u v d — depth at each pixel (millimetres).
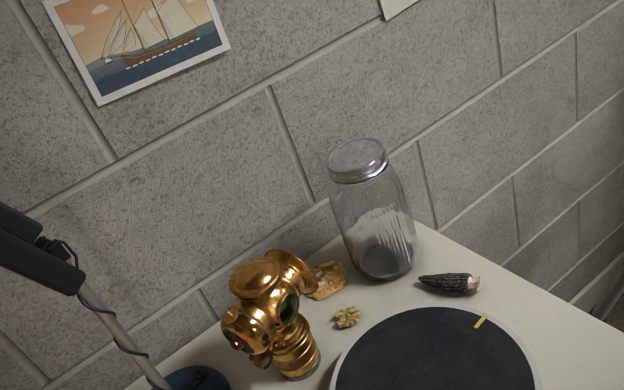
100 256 603
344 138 742
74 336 619
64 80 521
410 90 780
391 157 808
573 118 1051
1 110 498
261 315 515
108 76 537
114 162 575
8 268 365
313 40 659
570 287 1314
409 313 569
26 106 508
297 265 556
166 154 604
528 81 929
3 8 471
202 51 579
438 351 520
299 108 682
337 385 524
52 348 609
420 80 784
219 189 658
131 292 641
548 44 923
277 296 527
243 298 525
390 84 754
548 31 911
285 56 645
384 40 720
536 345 539
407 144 820
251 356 540
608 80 1074
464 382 485
